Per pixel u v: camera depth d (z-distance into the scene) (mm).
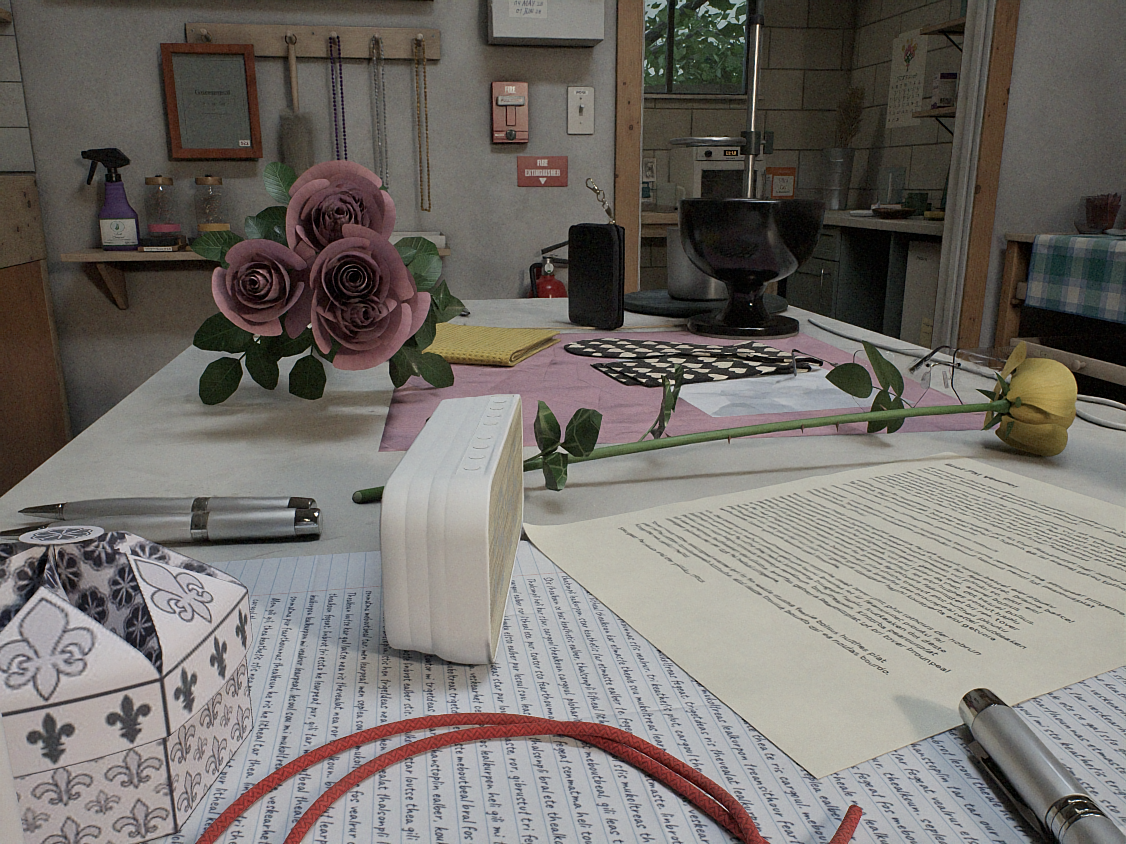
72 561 243
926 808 246
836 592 373
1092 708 292
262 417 658
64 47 2094
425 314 630
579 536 433
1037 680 307
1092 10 2492
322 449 579
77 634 220
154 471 536
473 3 2219
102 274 2114
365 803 248
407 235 2327
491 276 2398
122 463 551
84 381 2291
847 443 589
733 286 999
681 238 994
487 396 418
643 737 277
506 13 2129
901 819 242
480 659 307
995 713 264
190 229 2241
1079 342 2638
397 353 687
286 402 702
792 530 439
